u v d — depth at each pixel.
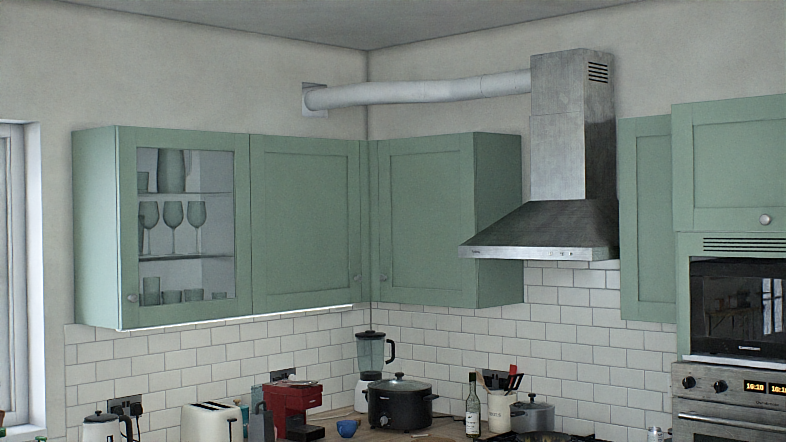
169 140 3.433
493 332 4.135
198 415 3.586
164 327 3.791
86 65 3.555
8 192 3.467
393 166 4.096
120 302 3.285
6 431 3.372
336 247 4.051
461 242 3.831
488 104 4.142
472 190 3.787
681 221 2.885
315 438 3.843
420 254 3.996
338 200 4.062
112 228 3.312
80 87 3.536
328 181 4.020
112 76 3.634
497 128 4.111
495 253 3.528
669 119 3.198
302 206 3.911
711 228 2.820
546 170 3.658
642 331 3.640
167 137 3.426
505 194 3.935
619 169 3.331
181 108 3.863
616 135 3.711
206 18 3.816
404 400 3.966
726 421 2.710
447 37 4.298
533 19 3.942
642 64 3.629
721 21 3.410
